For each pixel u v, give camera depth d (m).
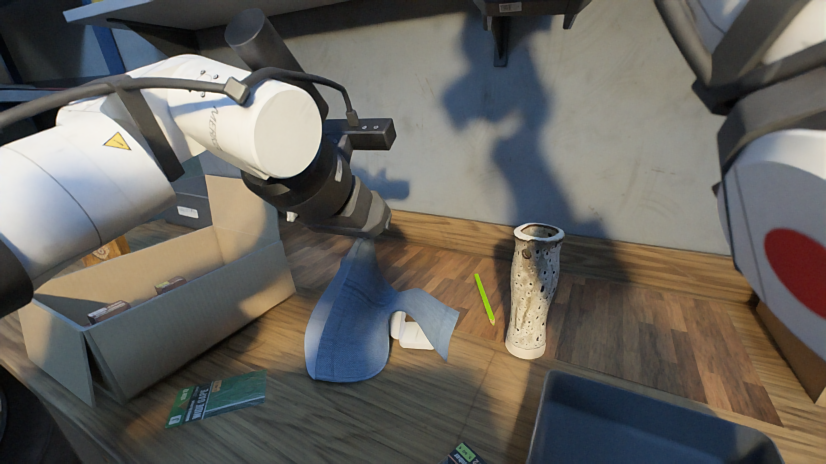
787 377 0.459
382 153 0.871
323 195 0.334
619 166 0.632
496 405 0.433
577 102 0.626
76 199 0.187
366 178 0.925
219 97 0.233
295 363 0.516
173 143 0.275
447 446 0.386
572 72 0.613
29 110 0.201
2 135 2.172
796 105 0.092
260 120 0.223
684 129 0.569
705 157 0.569
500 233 0.790
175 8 0.784
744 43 0.115
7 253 0.170
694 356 0.496
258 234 0.667
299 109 0.245
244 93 0.209
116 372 0.434
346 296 0.497
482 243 0.822
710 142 0.560
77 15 0.873
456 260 0.808
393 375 0.487
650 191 0.624
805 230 0.087
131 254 0.612
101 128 0.198
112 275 0.594
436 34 0.700
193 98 0.244
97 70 1.383
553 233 0.459
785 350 0.494
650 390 0.445
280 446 0.393
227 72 0.245
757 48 0.112
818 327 0.101
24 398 1.191
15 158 0.178
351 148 0.415
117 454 0.394
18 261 0.174
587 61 0.597
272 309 0.651
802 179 0.081
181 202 1.033
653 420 0.376
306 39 0.852
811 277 0.093
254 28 0.247
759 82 0.106
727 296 0.622
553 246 0.428
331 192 0.340
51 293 0.532
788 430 0.391
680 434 0.368
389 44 0.755
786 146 0.084
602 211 0.675
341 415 0.429
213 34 0.995
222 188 0.684
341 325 0.495
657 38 0.544
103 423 0.433
